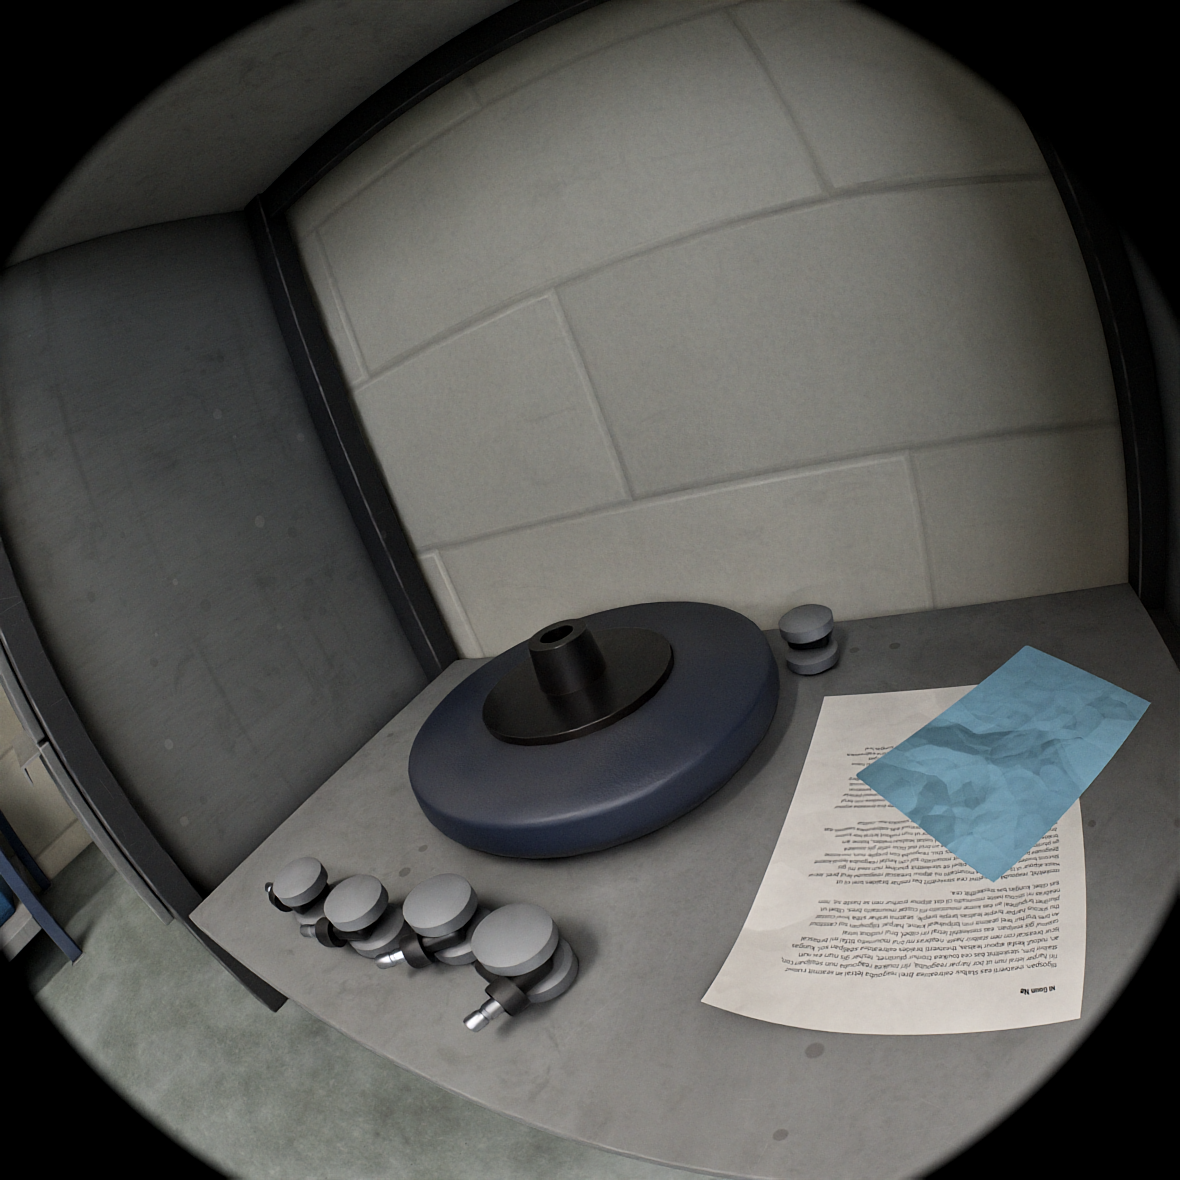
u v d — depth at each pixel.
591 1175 0.290
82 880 0.904
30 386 0.395
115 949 0.663
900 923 0.265
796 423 0.548
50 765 0.405
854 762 0.401
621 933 0.342
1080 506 0.433
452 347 0.672
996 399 0.439
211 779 0.572
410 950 0.334
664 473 0.637
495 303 0.622
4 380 0.362
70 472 0.452
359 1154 0.329
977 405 0.452
